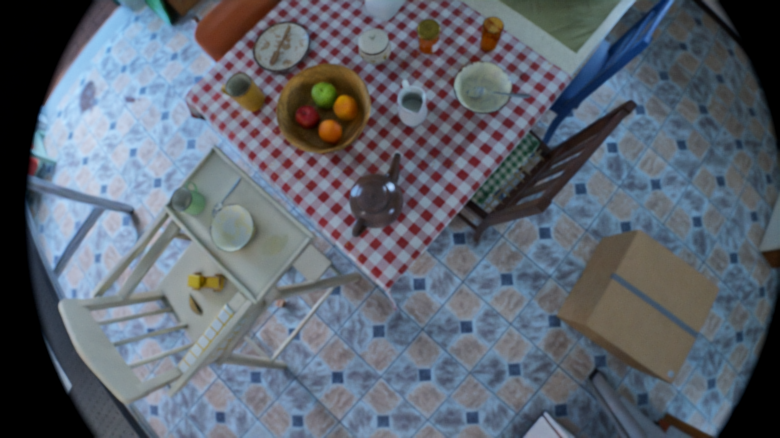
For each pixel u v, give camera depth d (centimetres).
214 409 155.7
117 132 186.5
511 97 93.3
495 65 88.9
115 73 194.9
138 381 73.9
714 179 158.6
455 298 157.8
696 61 170.3
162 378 80.1
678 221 156.5
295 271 164.9
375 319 158.5
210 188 93.9
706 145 161.9
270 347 159.3
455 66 96.0
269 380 156.7
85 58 201.0
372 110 95.3
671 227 156.3
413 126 91.4
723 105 164.9
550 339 151.8
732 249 151.9
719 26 173.7
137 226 174.9
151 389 75.1
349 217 90.3
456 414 148.9
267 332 160.7
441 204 89.0
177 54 192.7
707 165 160.1
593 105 169.5
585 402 145.7
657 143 163.9
